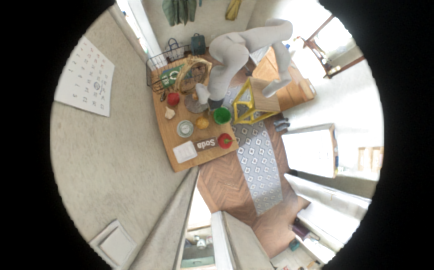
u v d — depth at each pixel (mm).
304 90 769
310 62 624
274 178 1498
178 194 394
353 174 362
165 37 955
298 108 1178
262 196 1445
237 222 1229
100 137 122
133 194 169
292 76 778
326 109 696
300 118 1206
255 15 771
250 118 1524
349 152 446
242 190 1418
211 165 1409
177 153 468
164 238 146
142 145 312
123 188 146
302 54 658
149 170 299
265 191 1458
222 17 867
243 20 960
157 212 219
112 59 150
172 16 568
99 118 124
